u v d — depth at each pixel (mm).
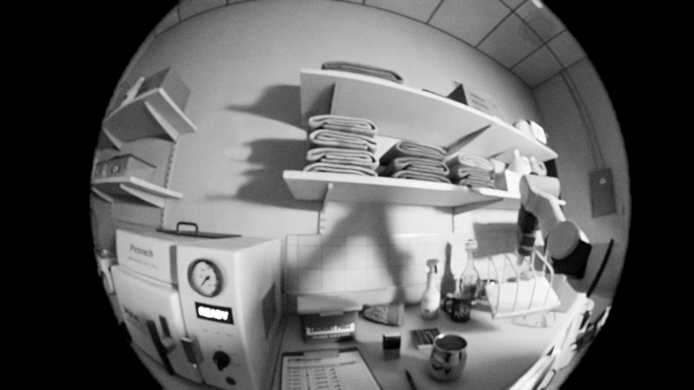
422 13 1115
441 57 1181
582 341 204
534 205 362
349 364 398
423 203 856
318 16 962
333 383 319
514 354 317
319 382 318
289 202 773
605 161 786
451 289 890
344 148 575
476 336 477
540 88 1544
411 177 594
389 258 840
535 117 1519
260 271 405
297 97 844
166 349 152
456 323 595
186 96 596
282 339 499
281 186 773
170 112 487
